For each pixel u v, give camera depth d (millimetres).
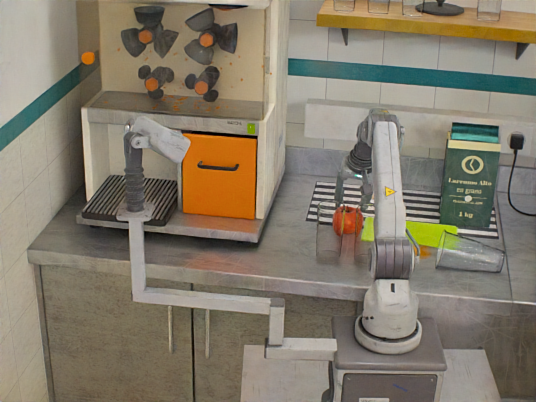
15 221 2054
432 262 2084
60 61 2245
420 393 1573
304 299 2061
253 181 2143
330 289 2001
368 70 2399
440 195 2299
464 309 1951
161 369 2233
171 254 2117
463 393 1810
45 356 2298
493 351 2014
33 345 2224
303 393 1819
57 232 2215
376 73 2398
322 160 2524
